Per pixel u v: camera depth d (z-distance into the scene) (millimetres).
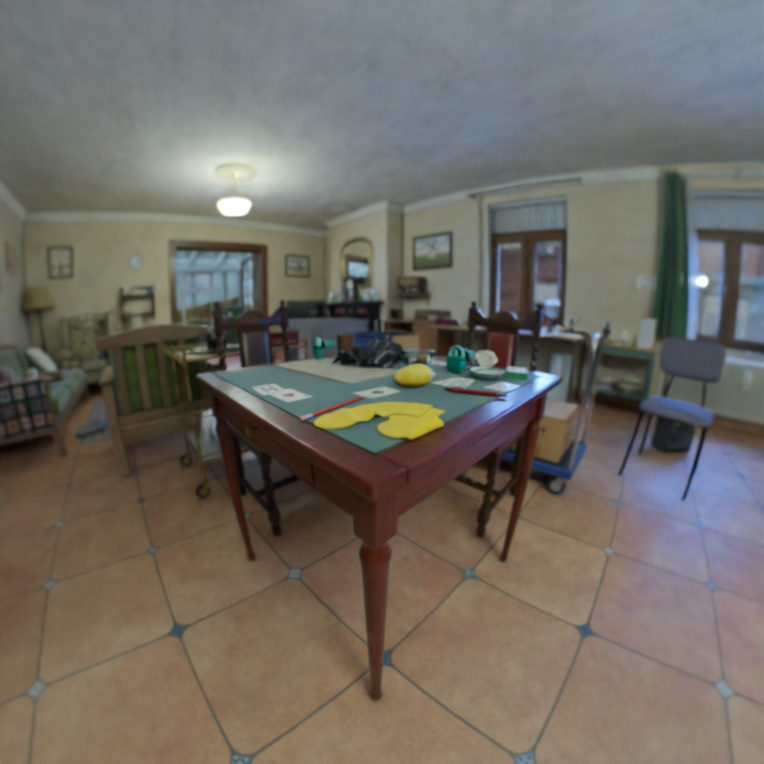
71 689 397
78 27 681
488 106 1799
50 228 2686
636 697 434
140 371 1512
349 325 3374
